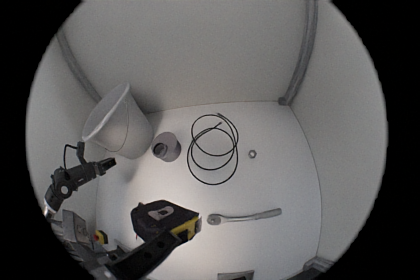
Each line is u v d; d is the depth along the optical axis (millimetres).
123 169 410
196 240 231
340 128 147
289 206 237
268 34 219
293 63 292
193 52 317
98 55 206
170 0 122
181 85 450
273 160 345
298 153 333
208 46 297
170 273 128
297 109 409
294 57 265
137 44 246
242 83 436
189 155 411
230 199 302
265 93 472
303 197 235
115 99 370
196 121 500
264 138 401
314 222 151
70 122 217
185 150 426
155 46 274
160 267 144
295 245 128
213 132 453
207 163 384
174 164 398
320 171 243
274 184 298
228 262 163
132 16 133
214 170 366
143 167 406
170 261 171
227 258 175
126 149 339
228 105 529
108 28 125
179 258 183
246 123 454
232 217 255
